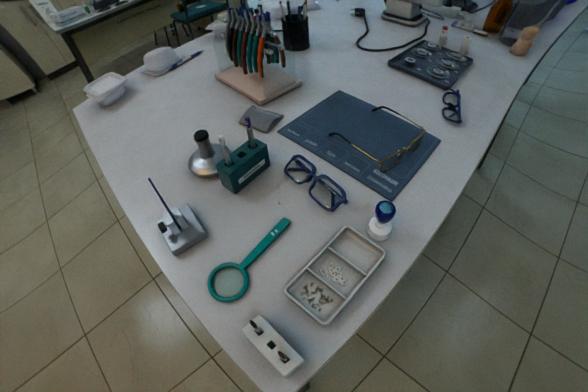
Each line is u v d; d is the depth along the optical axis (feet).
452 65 2.196
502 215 4.060
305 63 2.442
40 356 3.266
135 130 2.083
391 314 3.409
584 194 4.110
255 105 2.023
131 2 6.548
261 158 1.584
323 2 3.765
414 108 1.933
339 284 1.212
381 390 2.831
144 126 2.098
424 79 2.151
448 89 2.058
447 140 1.709
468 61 2.391
